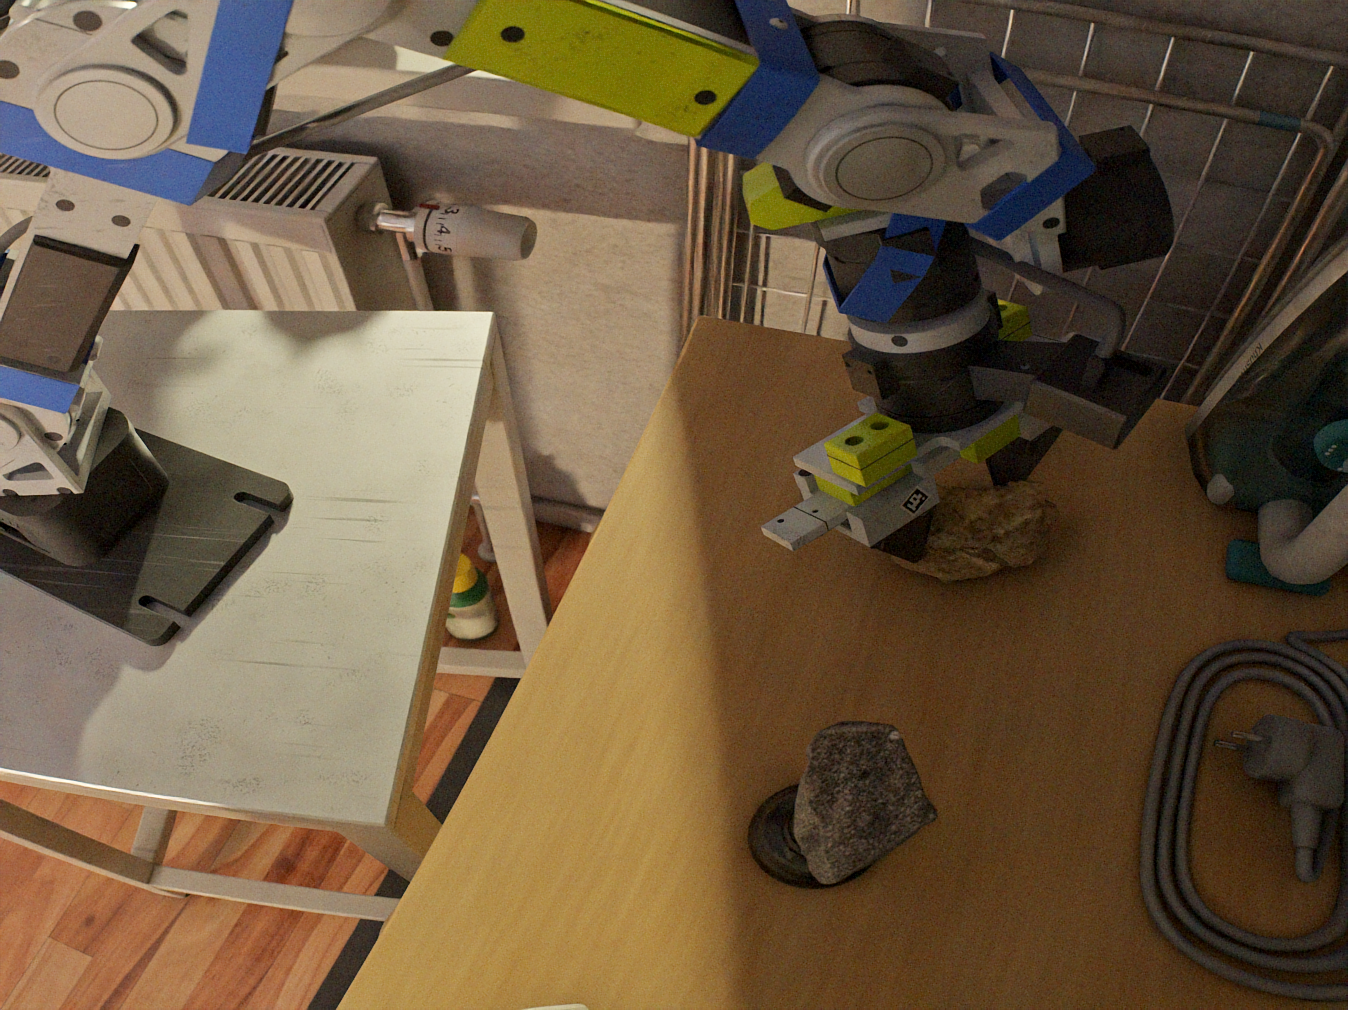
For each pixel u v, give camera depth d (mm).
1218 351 738
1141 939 373
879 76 326
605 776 476
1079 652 479
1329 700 426
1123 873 395
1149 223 368
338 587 562
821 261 905
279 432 645
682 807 459
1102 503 537
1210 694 442
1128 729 445
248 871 1182
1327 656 441
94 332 430
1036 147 329
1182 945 363
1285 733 394
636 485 592
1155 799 411
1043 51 650
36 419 489
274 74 315
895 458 433
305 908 1019
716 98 322
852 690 487
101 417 567
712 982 396
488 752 492
